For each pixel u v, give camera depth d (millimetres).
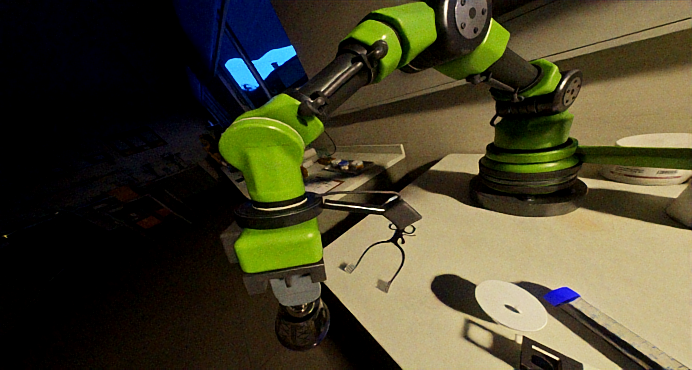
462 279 289
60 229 3387
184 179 4272
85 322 1569
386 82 672
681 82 330
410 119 759
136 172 4262
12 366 1368
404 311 273
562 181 311
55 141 3544
